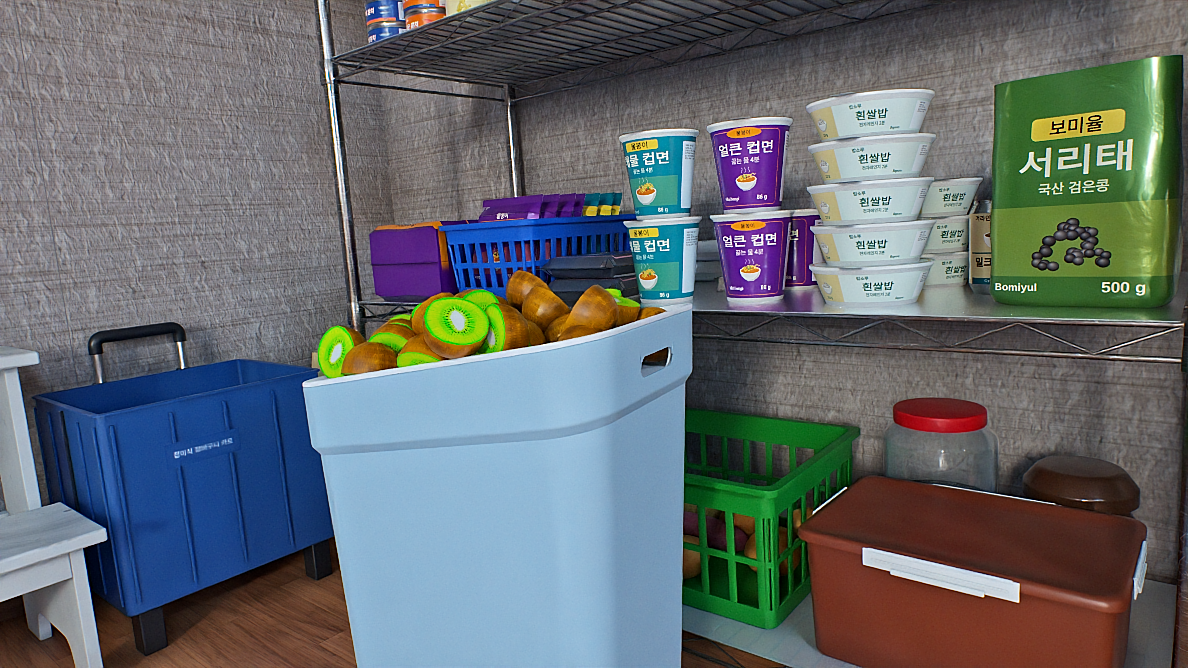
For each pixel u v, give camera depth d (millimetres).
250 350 1681
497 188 1703
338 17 1818
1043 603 705
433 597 702
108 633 1279
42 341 1380
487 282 1169
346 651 1174
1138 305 659
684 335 722
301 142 1757
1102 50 964
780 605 939
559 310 758
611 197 1262
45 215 1377
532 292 768
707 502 954
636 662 692
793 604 970
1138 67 641
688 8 1093
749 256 890
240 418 1289
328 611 1305
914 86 1113
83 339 1431
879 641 822
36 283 1370
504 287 1123
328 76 1257
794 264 1002
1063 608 694
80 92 1412
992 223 736
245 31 1646
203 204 1591
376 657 763
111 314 1465
